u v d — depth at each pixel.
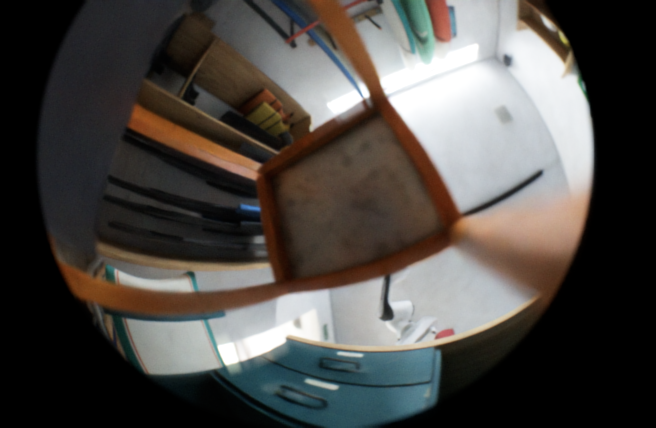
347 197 0.390
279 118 1.775
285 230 0.449
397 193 0.330
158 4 0.052
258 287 0.285
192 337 0.311
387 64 2.198
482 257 0.074
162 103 0.708
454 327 0.916
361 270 0.276
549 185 0.719
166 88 1.163
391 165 0.358
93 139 0.056
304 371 0.205
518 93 1.309
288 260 0.408
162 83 1.124
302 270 0.377
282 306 1.406
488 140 1.614
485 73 1.779
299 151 0.473
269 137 1.617
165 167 1.039
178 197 0.709
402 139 0.326
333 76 2.377
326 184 0.432
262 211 0.468
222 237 1.277
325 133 0.441
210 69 1.390
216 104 1.706
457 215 0.219
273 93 1.840
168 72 1.192
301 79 2.373
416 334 0.339
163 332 0.214
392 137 0.378
